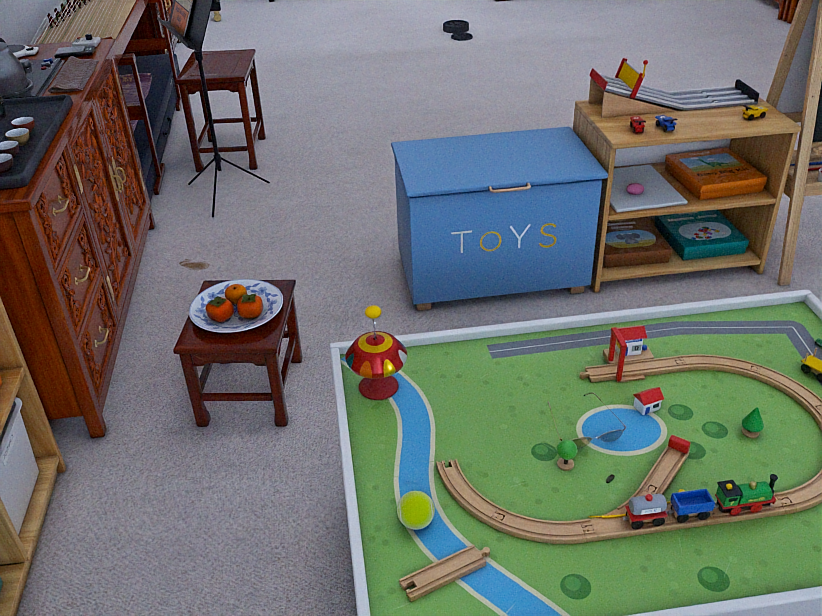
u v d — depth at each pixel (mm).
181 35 3122
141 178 3171
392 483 1517
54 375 2181
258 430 2316
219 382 2499
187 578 1908
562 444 1507
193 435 2308
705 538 1388
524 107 4286
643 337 1748
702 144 2971
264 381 2495
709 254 2875
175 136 4124
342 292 2889
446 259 2657
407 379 1764
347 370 1797
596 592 1308
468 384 1743
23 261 1981
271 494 2115
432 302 2817
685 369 1752
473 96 4445
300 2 6230
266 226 3310
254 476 2170
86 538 2017
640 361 1769
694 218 3008
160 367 2570
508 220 2607
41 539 2019
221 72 3569
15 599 1803
